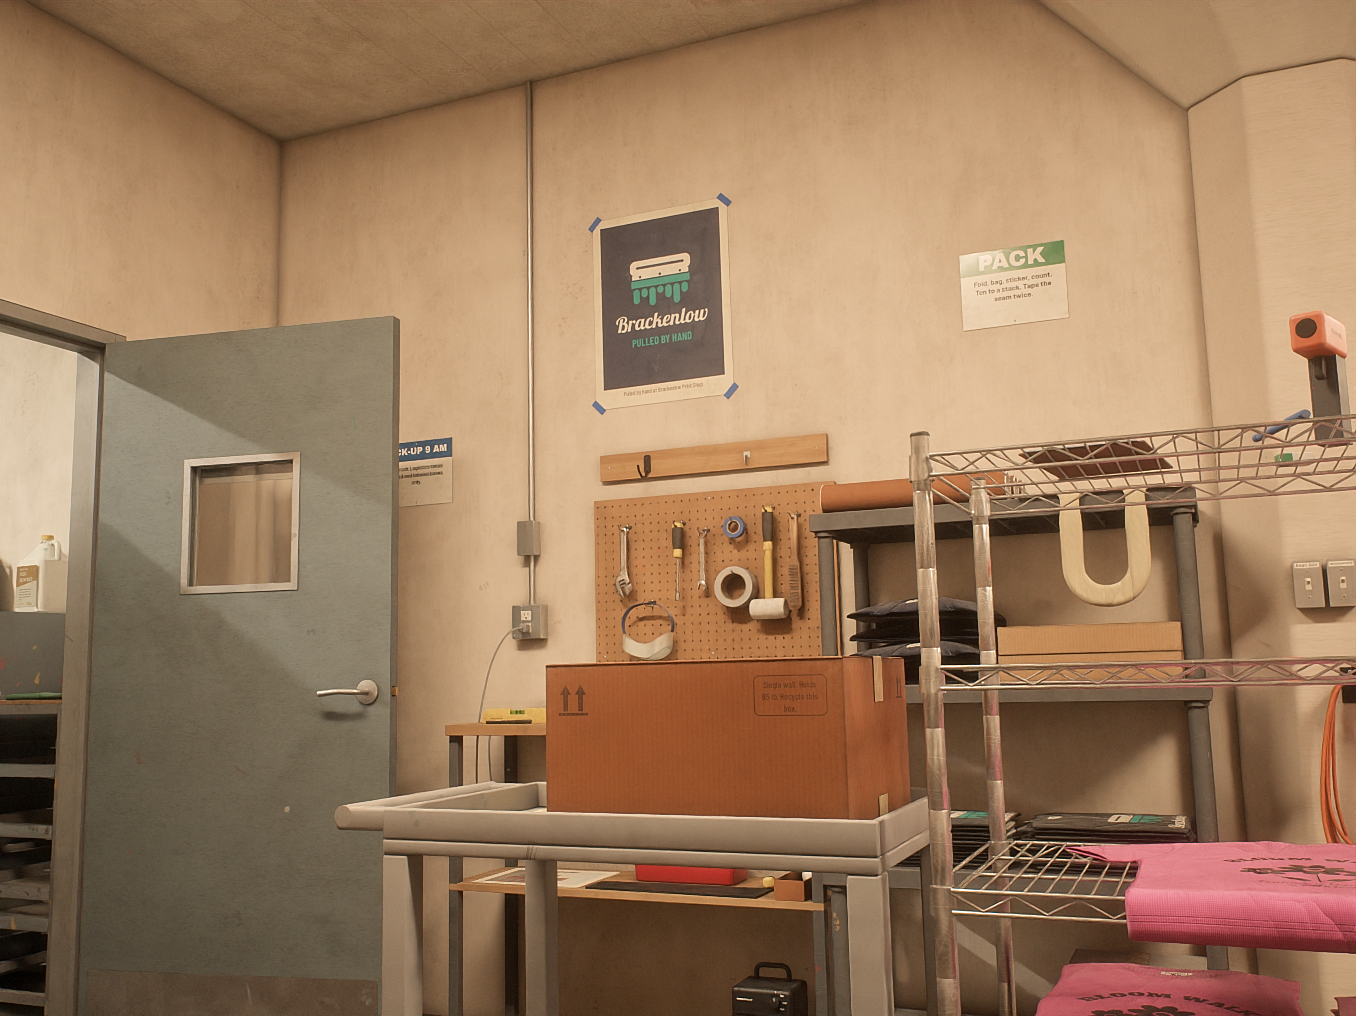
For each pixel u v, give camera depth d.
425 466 4.079
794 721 1.672
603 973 3.622
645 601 3.678
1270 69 3.022
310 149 4.442
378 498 3.413
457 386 4.068
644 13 3.678
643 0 3.607
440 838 1.812
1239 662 1.409
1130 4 3.127
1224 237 3.085
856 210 3.580
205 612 3.494
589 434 3.848
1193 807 3.047
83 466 3.735
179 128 4.044
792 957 3.403
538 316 3.973
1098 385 3.253
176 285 3.981
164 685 3.496
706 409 3.698
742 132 3.757
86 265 3.661
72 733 3.627
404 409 4.143
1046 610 3.240
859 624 3.376
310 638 3.407
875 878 1.553
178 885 3.407
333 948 3.277
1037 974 3.146
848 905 1.563
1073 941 3.121
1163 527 3.149
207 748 3.439
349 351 3.492
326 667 3.385
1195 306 3.179
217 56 3.873
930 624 1.558
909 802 1.938
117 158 3.798
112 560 3.587
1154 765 3.093
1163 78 3.204
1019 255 3.374
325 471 3.462
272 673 3.421
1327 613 2.837
